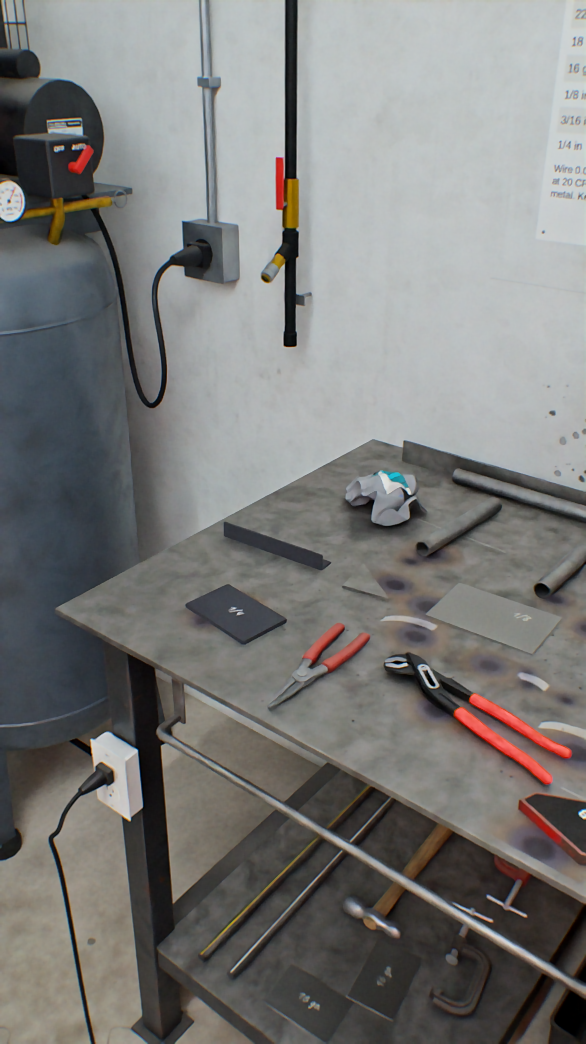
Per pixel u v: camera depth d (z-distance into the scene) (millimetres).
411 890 984
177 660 1141
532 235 1451
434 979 1486
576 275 1430
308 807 1810
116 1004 1713
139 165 1922
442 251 1558
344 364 1774
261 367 1913
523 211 1446
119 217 2015
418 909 1603
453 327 1597
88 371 1673
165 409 2151
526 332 1515
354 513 1492
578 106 1338
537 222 1435
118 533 1871
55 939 1834
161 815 1436
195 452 2140
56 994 1731
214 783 2210
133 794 1348
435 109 1476
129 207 1985
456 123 1463
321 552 1380
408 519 1475
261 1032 1412
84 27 1880
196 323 1985
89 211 1723
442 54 1438
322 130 1619
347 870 1675
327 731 1026
